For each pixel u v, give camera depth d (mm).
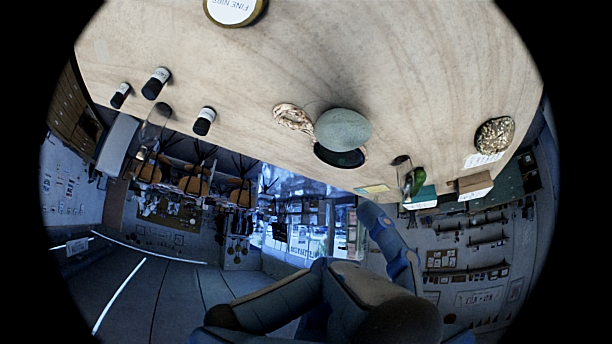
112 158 977
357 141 177
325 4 72
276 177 3333
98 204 1551
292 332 2358
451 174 341
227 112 216
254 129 260
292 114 201
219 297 3414
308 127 227
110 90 104
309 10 79
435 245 2199
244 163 2705
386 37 89
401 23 70
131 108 168
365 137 179
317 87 166
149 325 962
